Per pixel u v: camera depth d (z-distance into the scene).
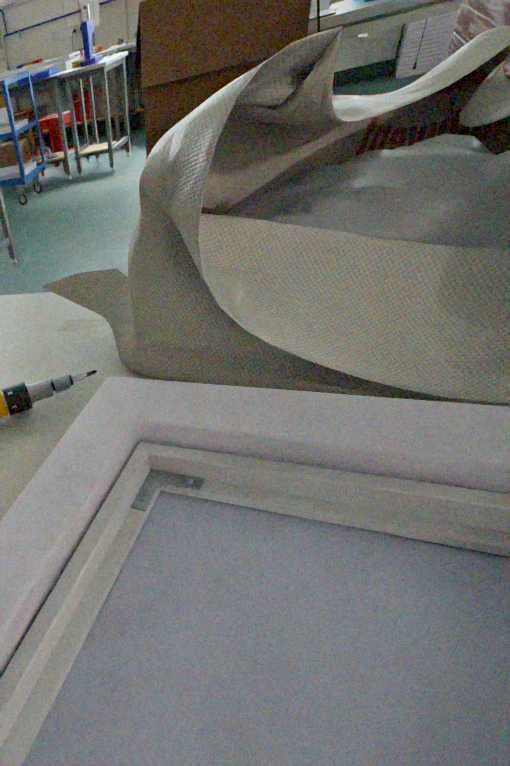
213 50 2.251
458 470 0.293
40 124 4.871
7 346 0.743
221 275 0.444
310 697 0.258
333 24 3.131
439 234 0.426
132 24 5.525
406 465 0.307
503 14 1.368
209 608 0.309
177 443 0.384
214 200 0.609
